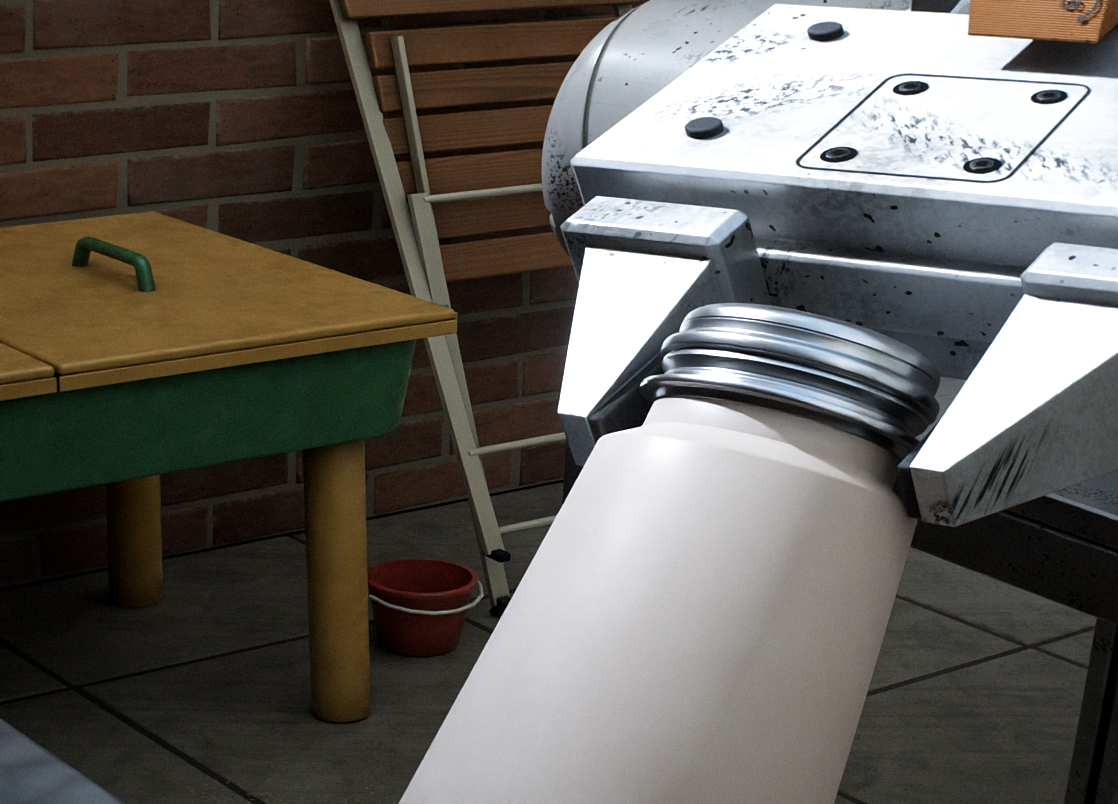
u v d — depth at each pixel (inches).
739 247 14.96
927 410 13.52
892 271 14.77
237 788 92.19
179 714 98.59
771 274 15.31
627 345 14.40
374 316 90.45
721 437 13.04
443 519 123.55
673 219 15.02
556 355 127.05
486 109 118.90
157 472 87.50
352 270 117.29
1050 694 103.92
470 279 121.95
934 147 14.93
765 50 16.72
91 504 112.86
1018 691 104.14
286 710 99.47
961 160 14.71
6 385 81.43
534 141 113.52
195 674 102.71
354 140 114.90
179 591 112.17
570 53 114.72
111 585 109.87
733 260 14.93
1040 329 13.47
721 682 12.47
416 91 109.62
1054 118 14.98
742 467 12.84
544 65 113.84
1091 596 37.54
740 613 12.58
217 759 94.55
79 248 96.09
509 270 112.66
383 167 108.39
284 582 113.90
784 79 16.23
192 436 87.72
